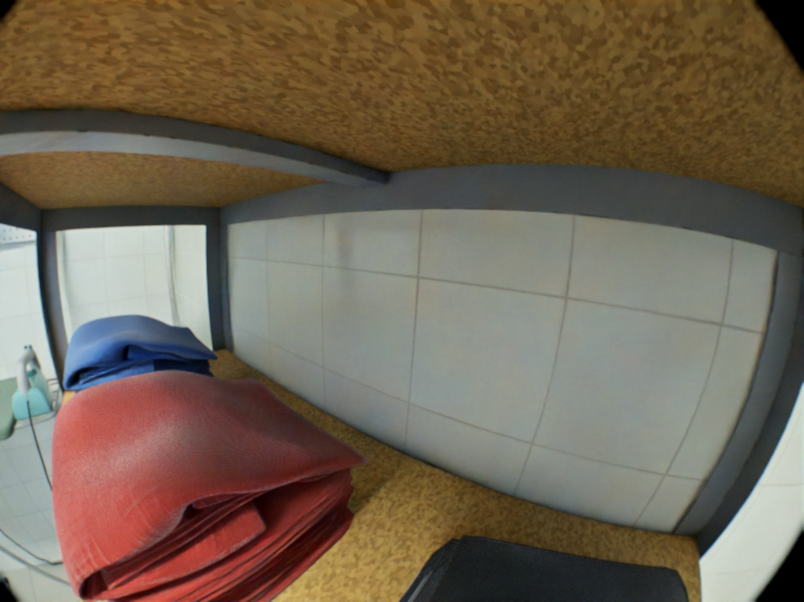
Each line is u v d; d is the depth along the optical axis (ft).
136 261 2.542
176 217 1.604
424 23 0.227
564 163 0.630
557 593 0.297
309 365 1.443
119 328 1.096
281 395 1.493
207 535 0.365
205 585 0.306
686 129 0.265
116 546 0.211
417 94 0.404
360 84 0.377
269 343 1.663
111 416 0.486
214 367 1.722
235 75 0.314
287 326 1.515
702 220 0.432
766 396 0.309
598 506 0.666
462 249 0.891
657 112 0.265
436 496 0.862
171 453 0.396
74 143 0.294
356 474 0.964
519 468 0.843
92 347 0.806
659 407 0.561
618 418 0.640
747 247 0.362
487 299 0.863
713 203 0.402
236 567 0.369
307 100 0.427
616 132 0.381
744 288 0.381
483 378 0.899
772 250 0.301
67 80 0.167
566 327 0.726
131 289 2.533
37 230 0.797
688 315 0.503
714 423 0.439
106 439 0.427
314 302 1.349
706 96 0.167
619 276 0.620
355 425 1.300
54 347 0.998
